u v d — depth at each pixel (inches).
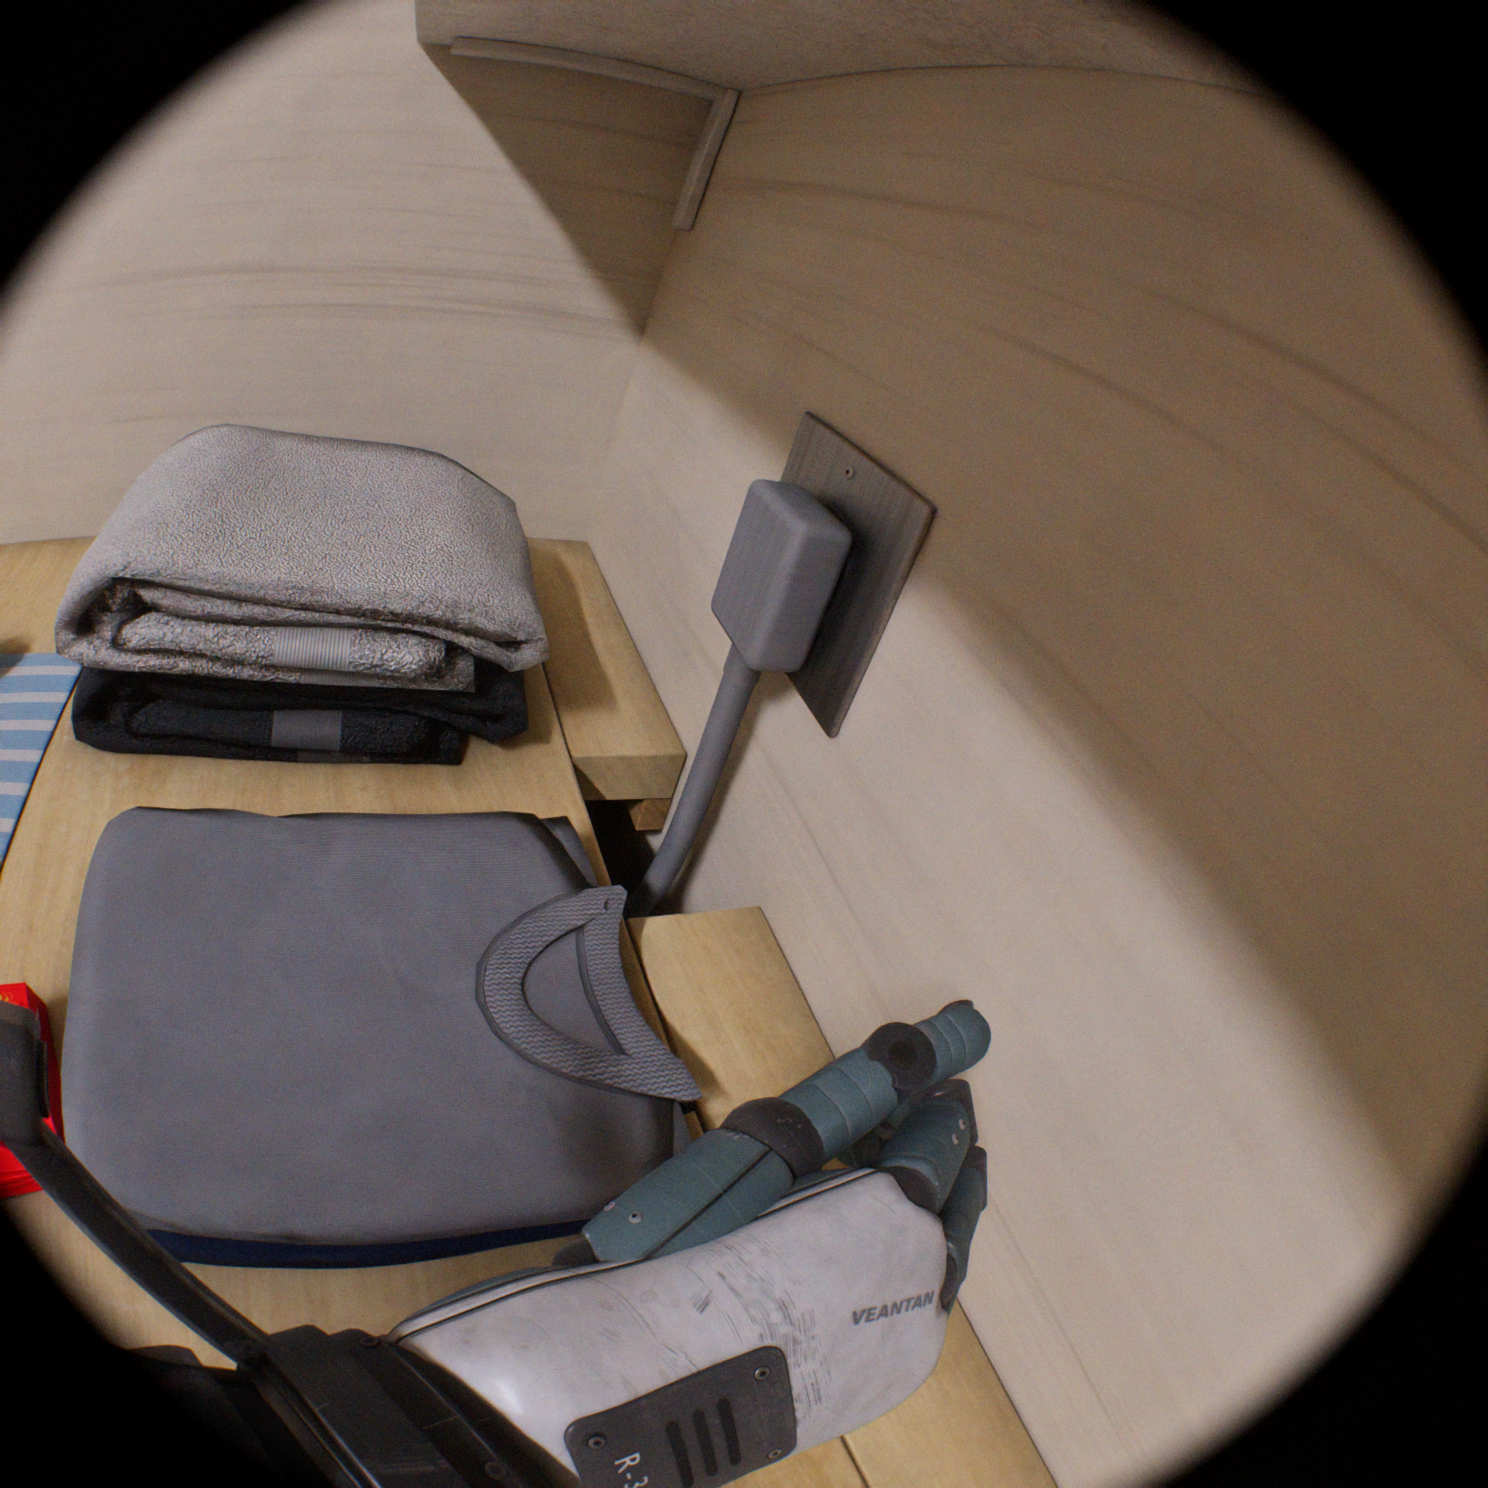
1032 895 9.75
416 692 15.48
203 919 10.04
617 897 13.94
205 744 14.22
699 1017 13.58
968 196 9.86
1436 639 4.73
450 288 19.67
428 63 14.07
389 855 12.51
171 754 13.88
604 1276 4.08
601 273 21.07
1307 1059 5.82
